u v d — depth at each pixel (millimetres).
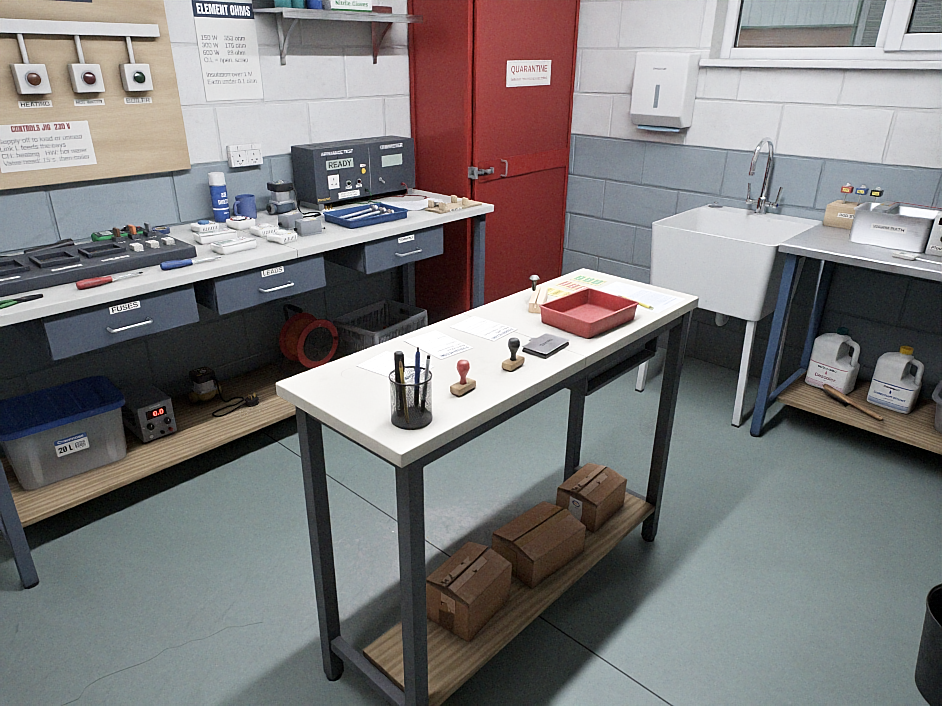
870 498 2627
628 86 3589
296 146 3026
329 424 1391
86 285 2052
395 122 3480
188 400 2969
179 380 3016
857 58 2961
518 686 1842
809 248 2618
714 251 2898
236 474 2737
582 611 2086
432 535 2403
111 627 2022
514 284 3897
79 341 2040
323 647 1817
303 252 2509
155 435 2654
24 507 2283
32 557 2295
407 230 2858
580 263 4136
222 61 2749
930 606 1846
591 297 1958
